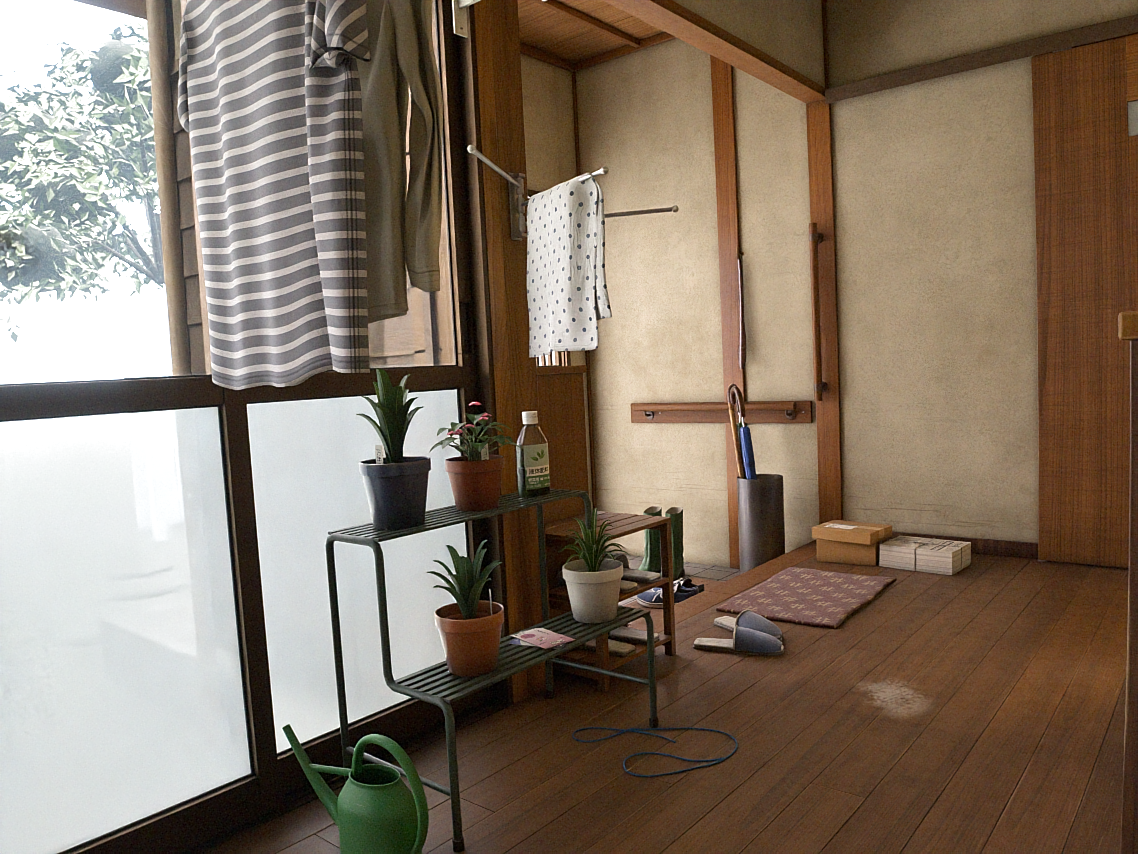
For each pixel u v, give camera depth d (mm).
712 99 4177
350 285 1226
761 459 4213
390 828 1449
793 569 3449
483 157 1861
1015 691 2113
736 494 4304
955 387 3587
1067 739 1832
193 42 1463
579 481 2663
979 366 3517
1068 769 1699
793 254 4002
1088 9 3128
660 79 4374
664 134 4392
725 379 4283
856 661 2397
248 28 1326
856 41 3709
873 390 3818
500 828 1609
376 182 1369
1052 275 3250
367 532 1683
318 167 1233
